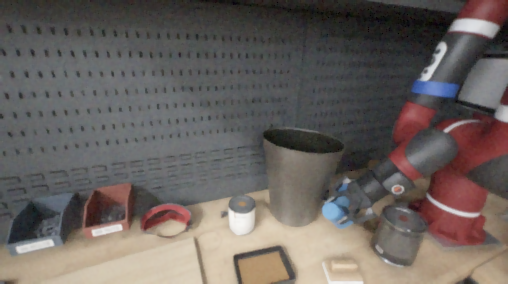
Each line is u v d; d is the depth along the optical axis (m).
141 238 0.668
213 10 0.603
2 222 0.615
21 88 0.521
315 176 0.626
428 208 0.727
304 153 0.597
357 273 0.553
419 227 0.566
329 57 0.792
